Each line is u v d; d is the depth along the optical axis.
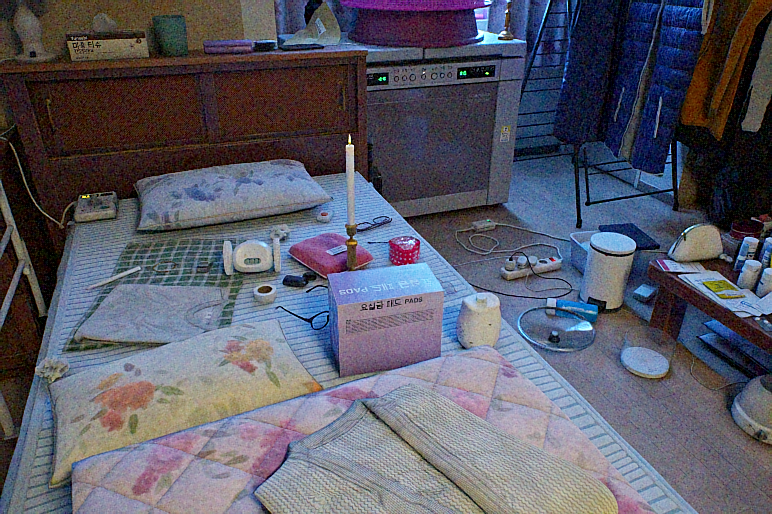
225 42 1.934
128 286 1.397
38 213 2.120
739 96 2.618
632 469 0.944
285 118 2.100
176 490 0.702
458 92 2.836
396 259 1.532
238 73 1.974
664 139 2.435
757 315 1.719
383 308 1.086
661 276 1.981
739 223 2.049
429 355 1.169
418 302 1.101
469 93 2.860
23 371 1.959
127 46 1.829
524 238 2.919
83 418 0.925
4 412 1.328
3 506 0.899
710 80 2.343
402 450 0.720
